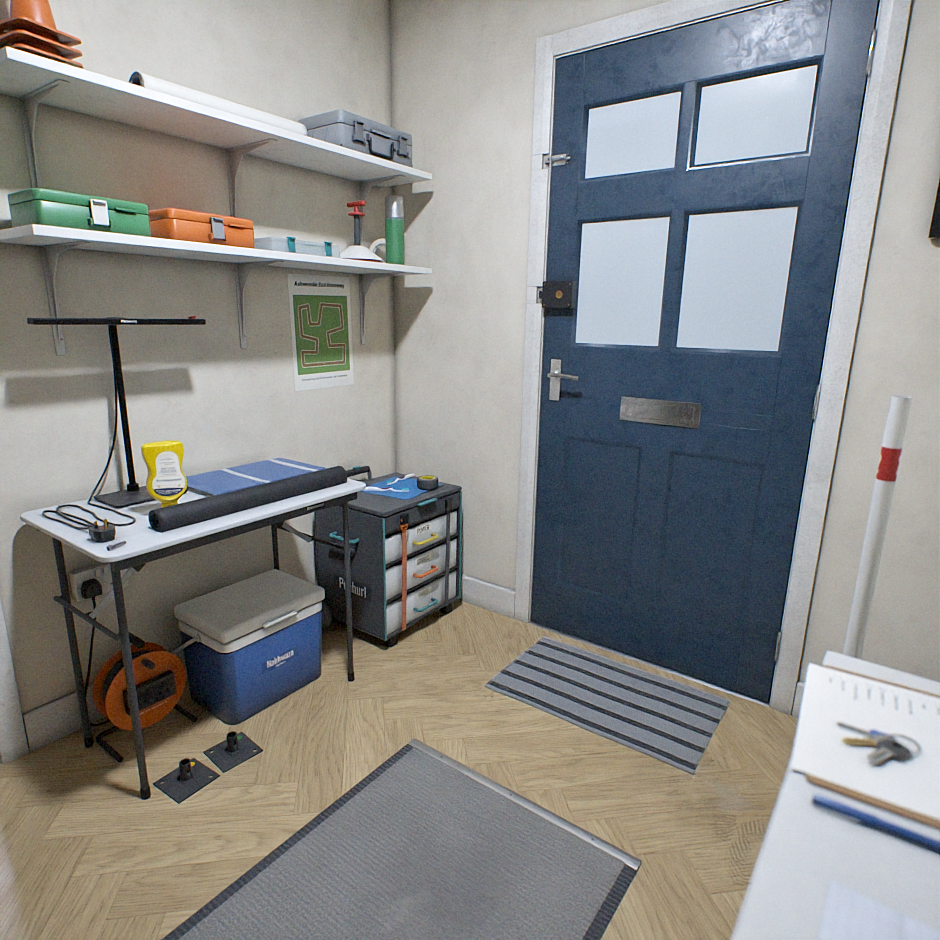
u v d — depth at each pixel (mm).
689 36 1782
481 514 2575
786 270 1765
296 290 2230
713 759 1762
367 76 2334
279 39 2021
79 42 1421
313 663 2084
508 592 2551
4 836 1465
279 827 1504
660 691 2073
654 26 1822
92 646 1811
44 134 1550
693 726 1897
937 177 1517
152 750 1760
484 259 2331
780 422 1833
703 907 1317
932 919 427
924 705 661
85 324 1544
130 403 1824
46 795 1590
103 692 1744
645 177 1929
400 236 2367
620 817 1552
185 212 1643
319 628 2076
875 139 1564
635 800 1607
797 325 1759
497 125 2194
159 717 1822
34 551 1682
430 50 2298
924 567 1687
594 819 1544
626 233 2016
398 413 2747
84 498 1764
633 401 2088
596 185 2026
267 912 1284
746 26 1695
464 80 2238
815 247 1697
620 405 2121
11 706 1686
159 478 1574
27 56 1283
